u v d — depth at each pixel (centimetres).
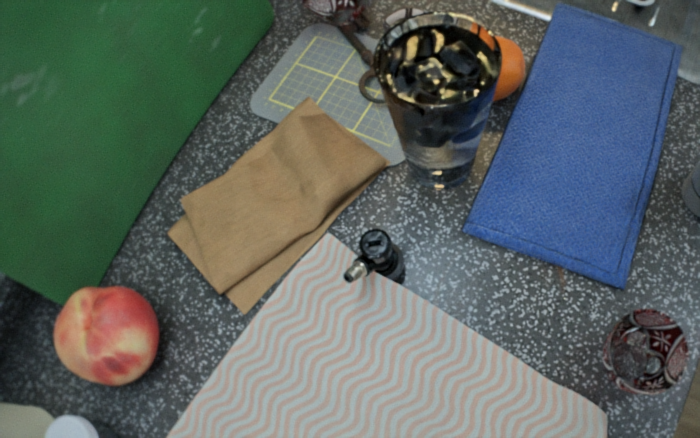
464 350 43.6
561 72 52.5
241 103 51.0
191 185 48.0
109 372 36.0
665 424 42.2
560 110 51.0
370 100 49.5
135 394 41.5
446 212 47.6
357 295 44.2
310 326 43.9
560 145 49.7
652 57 53.2
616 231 46.9
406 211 47.6
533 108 51.0
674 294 45.8
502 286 45.6
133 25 39.3
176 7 42.6
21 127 33.1
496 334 44.3
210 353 43.0
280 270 45.4
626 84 52.4
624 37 53.9
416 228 47.1
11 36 30.3
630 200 47.9
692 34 55.5
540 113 50.8
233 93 51.4
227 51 50.0
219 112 50.6
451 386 42.7
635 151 49.6
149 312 39.6
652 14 56.7
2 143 32.1
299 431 41.2
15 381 41.0
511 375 42.9
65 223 39.3
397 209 47.6
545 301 45.3
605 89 52.1
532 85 52.0
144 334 38.1
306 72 52.0
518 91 52.0
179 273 45.2
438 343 43.7
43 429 37.3
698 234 47.7
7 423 33.2
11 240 34.7
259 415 41.4
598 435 40.8
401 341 43.7
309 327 43.9
